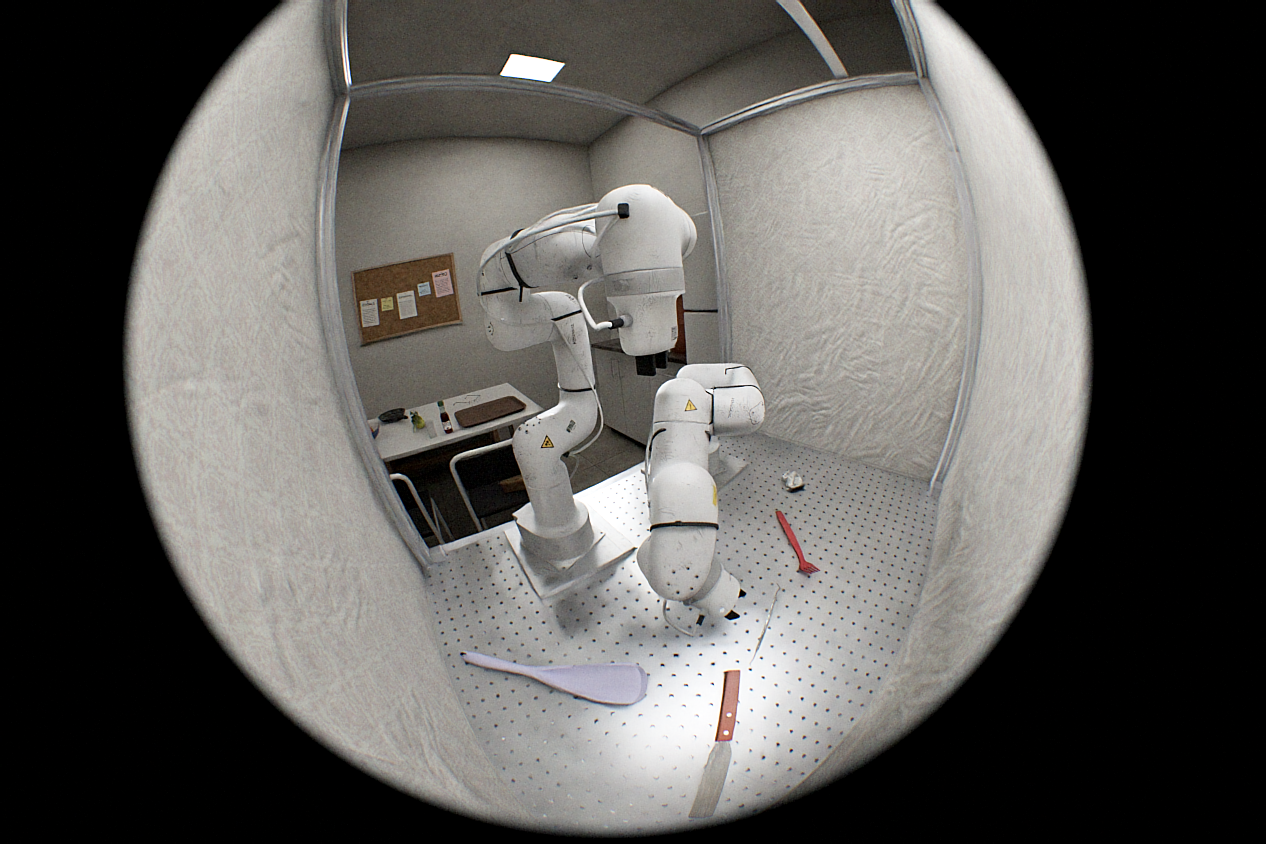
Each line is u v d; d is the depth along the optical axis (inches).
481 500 49.18
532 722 6.35
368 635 5.22
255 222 4.69
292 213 7.91
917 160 11.38
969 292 10.91
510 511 69.78
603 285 120.97
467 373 94.36
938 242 12.63
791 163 22.29
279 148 4.83
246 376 4.59
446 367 89.94
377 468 15.56
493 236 92.88
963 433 11.54
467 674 8.94
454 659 9.83
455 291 87.98
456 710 5.75
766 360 31.58
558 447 18.16
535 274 13.05
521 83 16.78
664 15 33.94
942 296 13.58
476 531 61.70
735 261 31.97
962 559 4.25
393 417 60.56
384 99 42.77
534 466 17.32
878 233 17.55
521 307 15.84
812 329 25.98
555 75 55.56
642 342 10.42
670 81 62.60
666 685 8.71
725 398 17.51
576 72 56.42
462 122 69.63
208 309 2.57
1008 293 4.87
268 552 2.94
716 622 12.37
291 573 3.46
